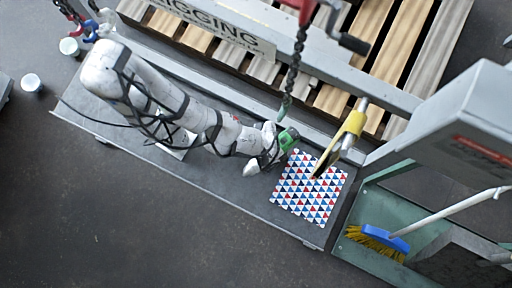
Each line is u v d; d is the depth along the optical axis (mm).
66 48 2282
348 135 923
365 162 1516
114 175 2186
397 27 2208
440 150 735
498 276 1885
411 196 2184
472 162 715
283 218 1545
